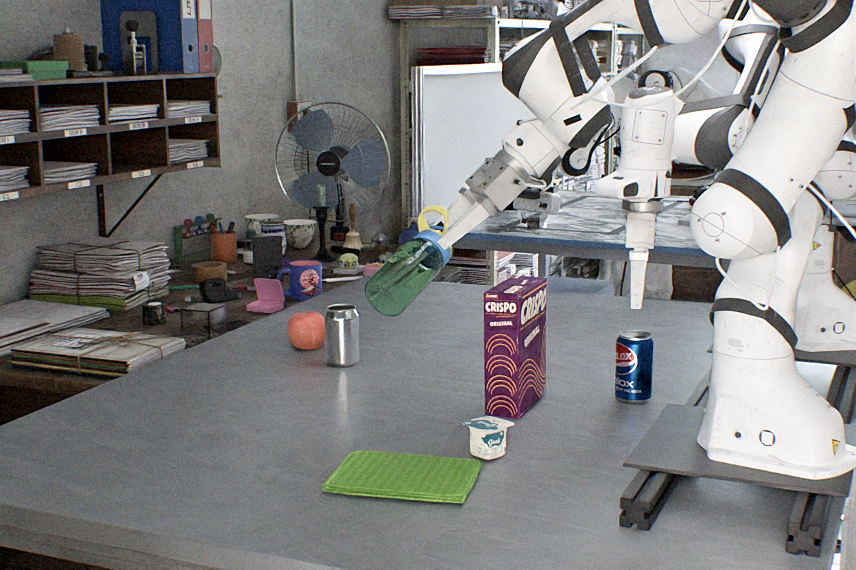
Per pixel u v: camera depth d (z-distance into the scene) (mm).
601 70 7155
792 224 1565
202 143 3477
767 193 1507
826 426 1569
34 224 3271
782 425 1571
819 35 1457
